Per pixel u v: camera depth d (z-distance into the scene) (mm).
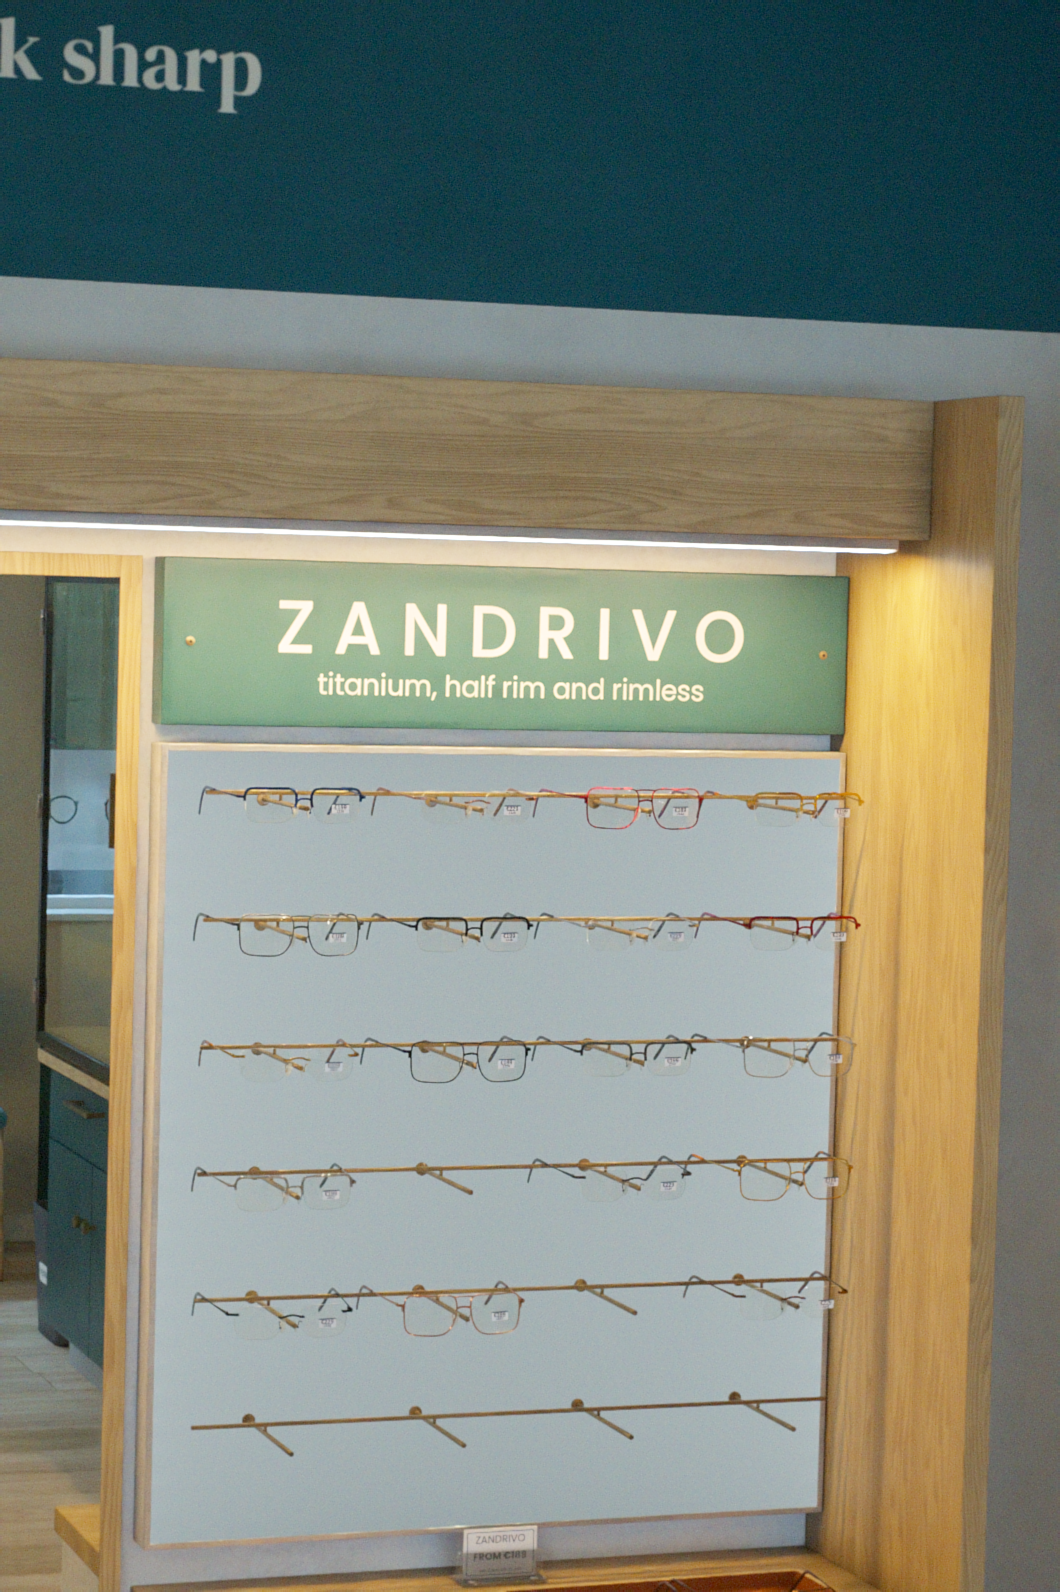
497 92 4290
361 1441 4268
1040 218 4518
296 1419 4242
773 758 4380
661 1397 4383
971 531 4113
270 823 4190
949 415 4166
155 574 4176
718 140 4380
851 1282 4390
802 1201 4426
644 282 4361
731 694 4364
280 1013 4207
